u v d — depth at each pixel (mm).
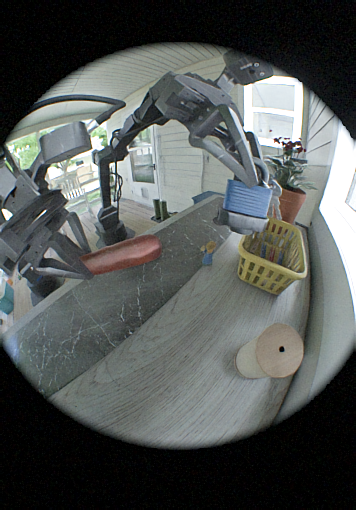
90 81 757
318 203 366
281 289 249
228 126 84
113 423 77
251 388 119
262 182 115
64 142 70
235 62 52
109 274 315
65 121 1513
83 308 237
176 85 66
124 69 735
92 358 159
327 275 190
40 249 89
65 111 1256
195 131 104
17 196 72
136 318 230
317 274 248
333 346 82
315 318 171
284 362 90
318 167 408
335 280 153
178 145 1681
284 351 100
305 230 445
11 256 53
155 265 337
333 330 100
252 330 198
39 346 144
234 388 125
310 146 575
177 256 359
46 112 946
